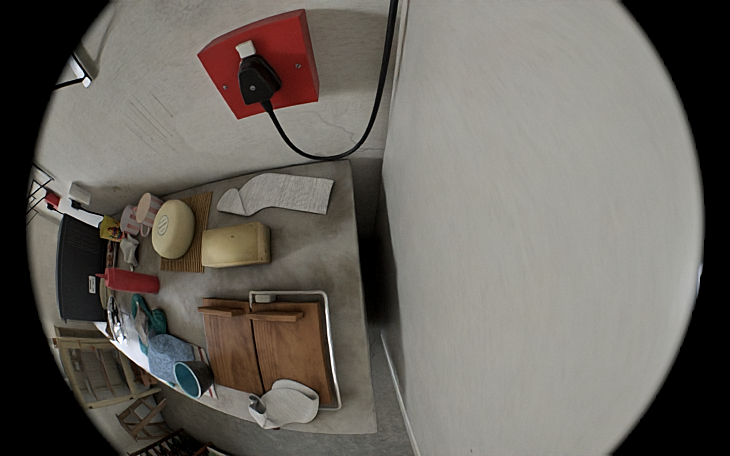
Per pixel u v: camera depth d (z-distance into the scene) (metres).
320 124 0.313
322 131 0.331
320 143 0.363
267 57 0.139
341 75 0.222
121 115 0.118
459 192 0.103
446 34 0.070
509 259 0.064
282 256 0.350
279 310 0.299
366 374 0.287
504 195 0.065
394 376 0.471
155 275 0.326
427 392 0.162
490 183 0.073
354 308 0.324
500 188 0.067
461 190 0.100
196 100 0.190
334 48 0.179
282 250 0.353
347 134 0.348
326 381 0.262
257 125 0.285
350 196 0.384
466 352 0.094
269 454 0.707
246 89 0.149
